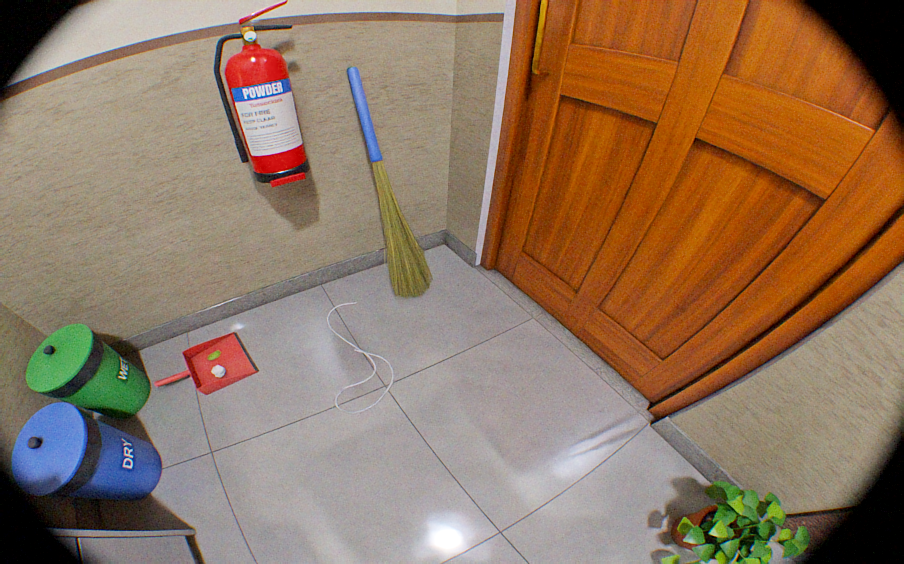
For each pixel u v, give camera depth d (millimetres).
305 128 822
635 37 478
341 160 965
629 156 666
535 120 828
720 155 486
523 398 952
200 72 553
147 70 476
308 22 588
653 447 799
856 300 330
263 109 595
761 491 534
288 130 671
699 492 666
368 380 991
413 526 651
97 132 502
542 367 1039
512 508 690
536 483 743
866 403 310
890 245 258
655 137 575
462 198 1238
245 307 1171
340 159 960
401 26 704
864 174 272
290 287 1229
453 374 1018
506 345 1108
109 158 562
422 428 874
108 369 696
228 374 963
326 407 909
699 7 335
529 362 1055
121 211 671
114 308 836
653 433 835
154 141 608
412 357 1064
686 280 682
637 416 886
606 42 536
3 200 429
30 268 571
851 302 336
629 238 768
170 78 522
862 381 317
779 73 312
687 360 743
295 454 784
